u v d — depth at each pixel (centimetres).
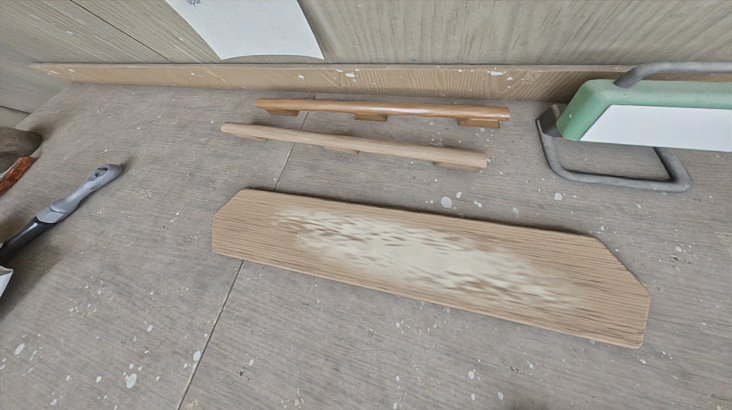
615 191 33.4
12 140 59.6
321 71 47.4
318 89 55.3
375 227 34.5
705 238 28.6
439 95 48.6
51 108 74.9
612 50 32.8
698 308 25.3
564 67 35.9
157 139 57.1
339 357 27.8
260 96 60.3
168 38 48.8
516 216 33.6
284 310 31.6
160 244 40.4
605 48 32.7
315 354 28.3
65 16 47.5
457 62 40.8
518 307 26.7
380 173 41.4
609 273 27.1
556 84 38.9
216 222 39.4
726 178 32.0
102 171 49.3
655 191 32.5
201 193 45.3
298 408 25.9
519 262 29.1
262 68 50.3
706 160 33.8
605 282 26.7
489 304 27.2
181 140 55.4
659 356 23.7
